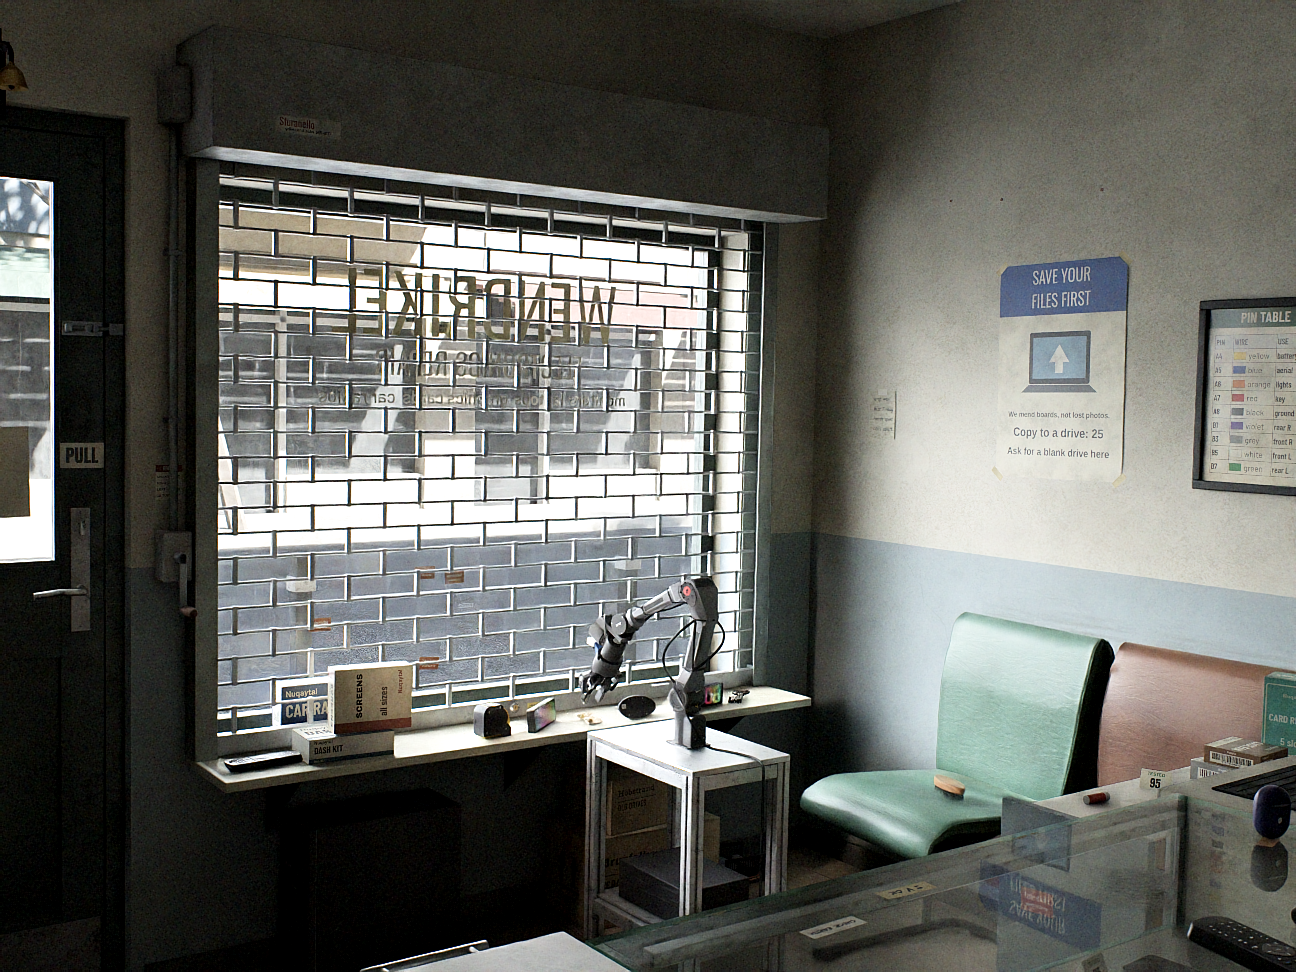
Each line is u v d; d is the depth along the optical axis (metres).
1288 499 3.353
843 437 4.572
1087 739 3.623
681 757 3.579
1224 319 3.471
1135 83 3.671
